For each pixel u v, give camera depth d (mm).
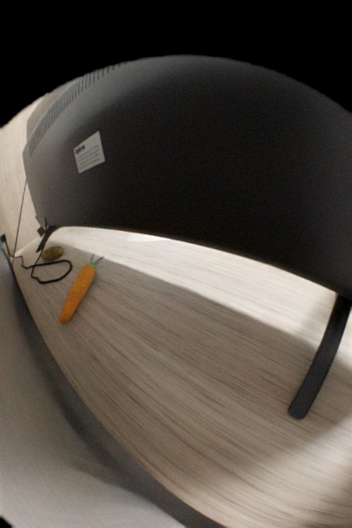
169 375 206
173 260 365
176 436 161
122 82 79
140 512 104
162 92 87
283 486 113
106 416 180
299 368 188
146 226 228
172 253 386
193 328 246
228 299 273
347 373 169
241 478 127
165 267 352
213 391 188
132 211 226
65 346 254
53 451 91
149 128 128
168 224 204
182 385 197
